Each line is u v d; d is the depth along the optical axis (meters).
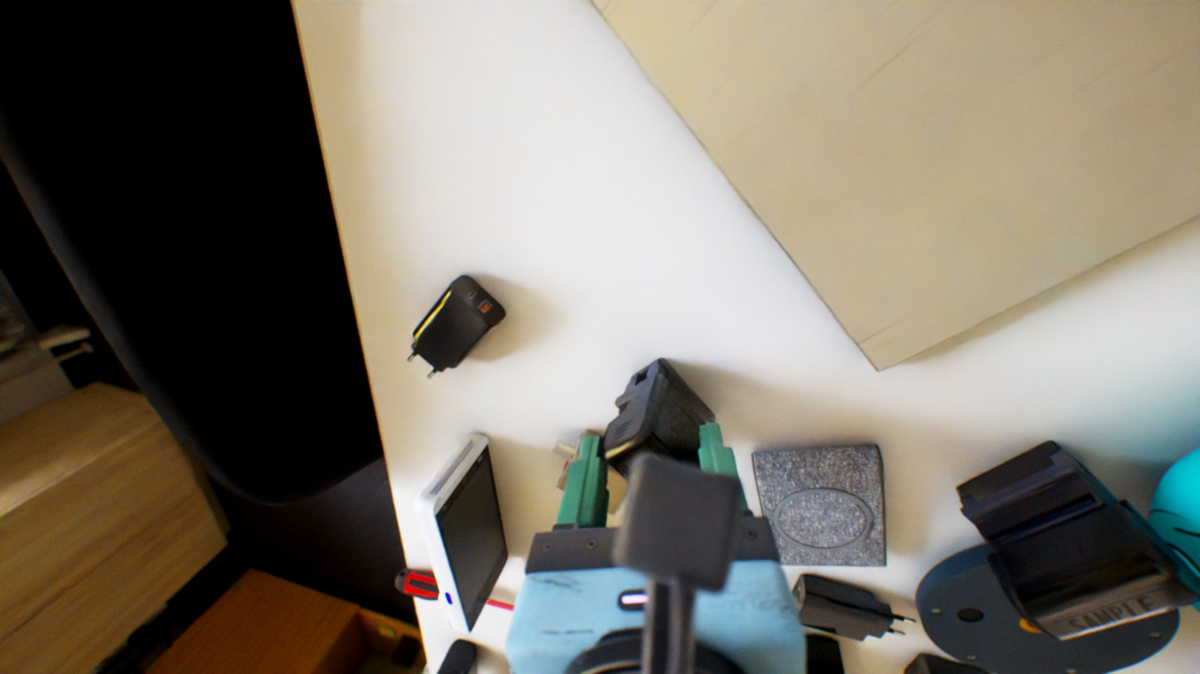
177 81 0.256
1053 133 0.186
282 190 0.325
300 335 0.366
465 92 0.248
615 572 0.163
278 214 0.329
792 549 0.337
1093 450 0.266
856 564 0.329
